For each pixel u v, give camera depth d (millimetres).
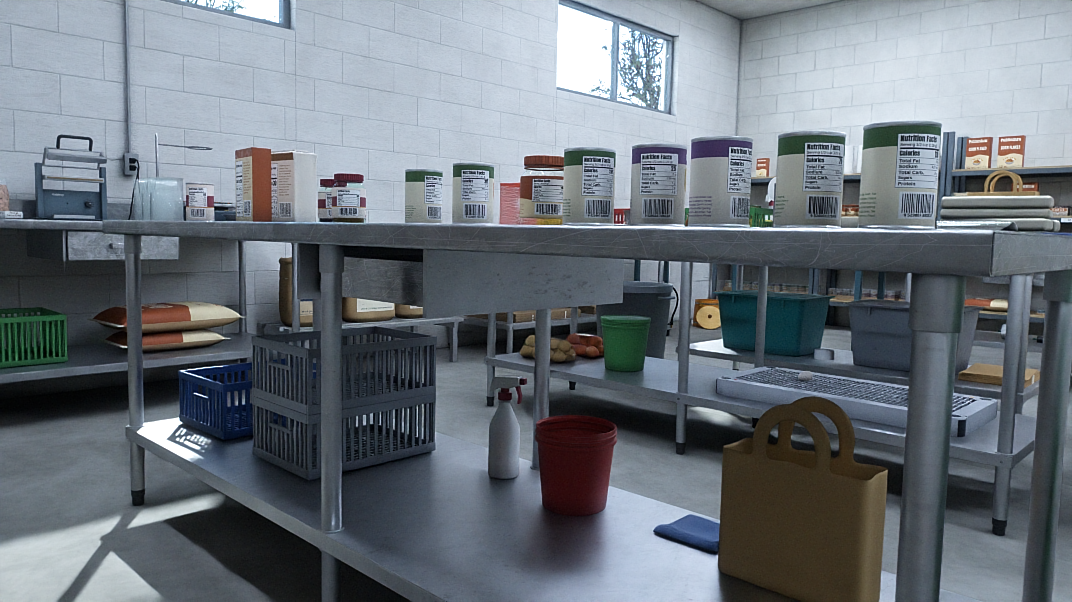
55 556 2020
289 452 2126
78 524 2238
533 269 1636
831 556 1286
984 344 4954
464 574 1407
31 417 3453
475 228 1150
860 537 1251
